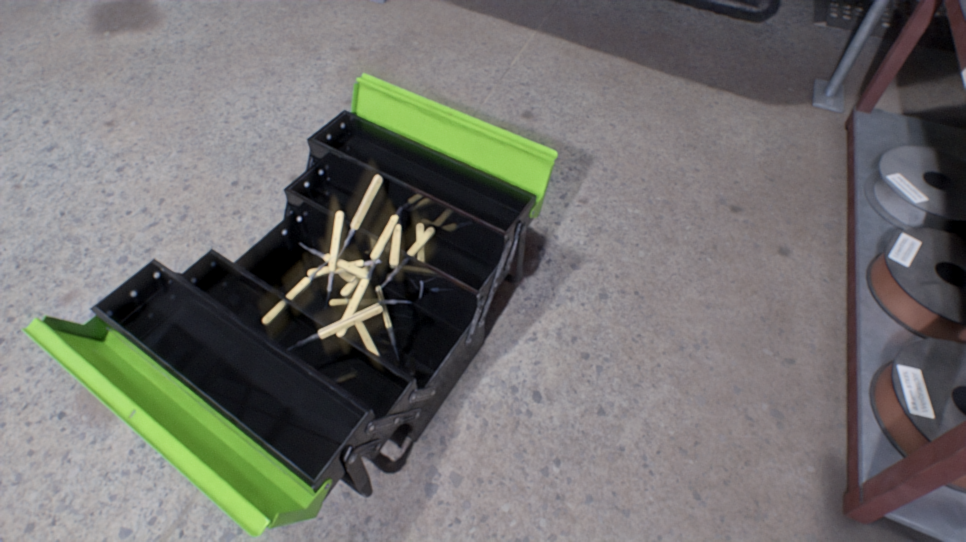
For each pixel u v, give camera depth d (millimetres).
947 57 1436
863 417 747
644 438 781
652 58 1436
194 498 730
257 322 783
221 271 842
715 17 1578
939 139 1134
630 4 1630
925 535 699
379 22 1563
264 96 1328
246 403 648
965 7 845
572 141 1214
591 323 906
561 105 1302
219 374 673
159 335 709
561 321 909
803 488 736
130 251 1010
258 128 1247
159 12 1605
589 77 1379
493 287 792
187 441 565
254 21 1569
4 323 909
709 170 1151
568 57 1440
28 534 702
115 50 1468
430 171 913
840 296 940
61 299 940
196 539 697
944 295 809
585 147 1200
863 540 695
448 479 745
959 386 716
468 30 1533
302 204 882
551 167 804
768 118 1267
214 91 1342
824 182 1126
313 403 648
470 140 872
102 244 1021
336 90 1344
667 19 1571
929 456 583
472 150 876
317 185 960
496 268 781
